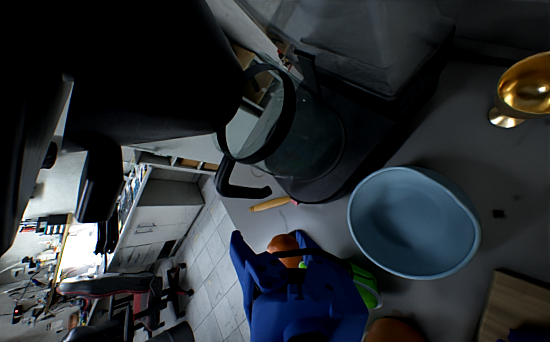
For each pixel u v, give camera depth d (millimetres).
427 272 172
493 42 197
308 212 316
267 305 86
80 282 1481
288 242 287
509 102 165
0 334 2046
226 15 916
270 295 87
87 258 2115
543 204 161
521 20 163
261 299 87
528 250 163
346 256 265
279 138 160
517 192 173
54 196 1521
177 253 2437
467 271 186
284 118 154
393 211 229
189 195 2122
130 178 1722
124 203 1710
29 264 1707
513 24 170
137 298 1987
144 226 1755
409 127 240
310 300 86
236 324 1563
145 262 2152
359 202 238
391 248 219
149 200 1730
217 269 1842
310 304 87
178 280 2315
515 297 158
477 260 182
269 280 99
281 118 152
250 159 173
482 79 201
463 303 184
